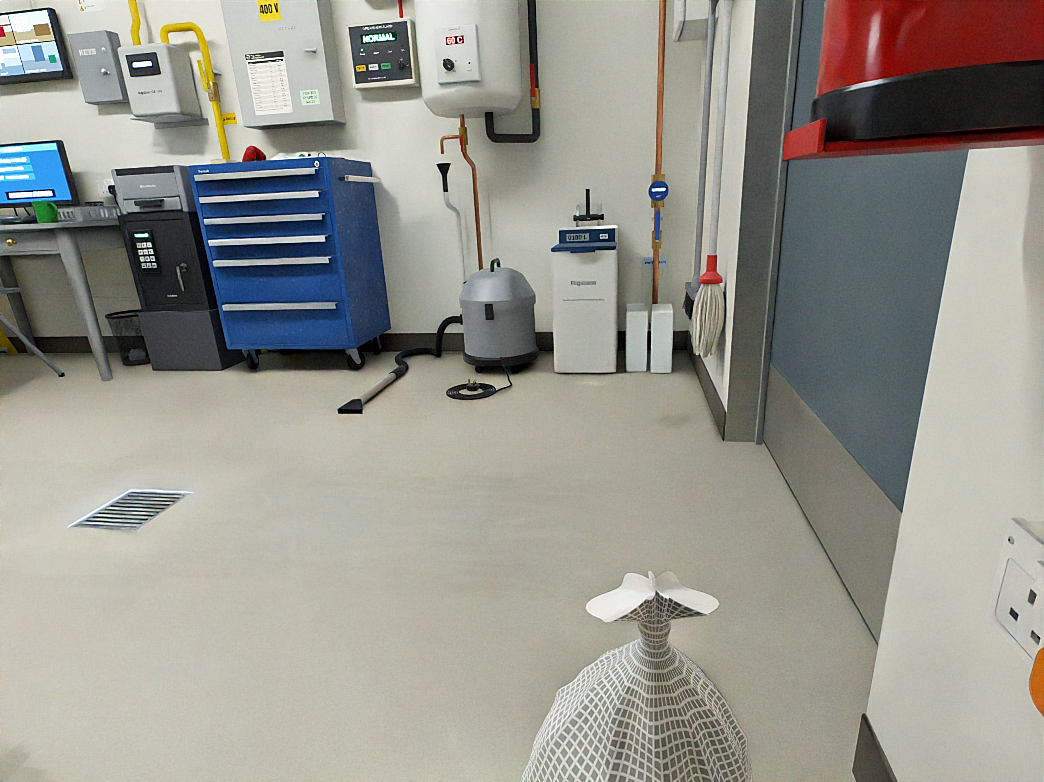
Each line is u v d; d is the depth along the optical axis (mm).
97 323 2750
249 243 2558
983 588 494
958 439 533
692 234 2684
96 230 2753
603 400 2203
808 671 921
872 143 366
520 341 2545
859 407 1030
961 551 527
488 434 1932
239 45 2626
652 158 2610
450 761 801
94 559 1326
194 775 800
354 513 1470
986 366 493
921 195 821
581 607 1090
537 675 939
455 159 2754
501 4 2201
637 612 509
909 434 848
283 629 1072
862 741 726
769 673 921
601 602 533
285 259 2554
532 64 2454
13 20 2827
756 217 1569
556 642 1007
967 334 521
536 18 2510
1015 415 456
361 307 2736
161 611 1138
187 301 2834
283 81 2643
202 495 1606
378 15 2610
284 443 1942
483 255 2878
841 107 373
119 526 1470
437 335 2747
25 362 3288
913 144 363
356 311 2685
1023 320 448
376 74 2622
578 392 2309
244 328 2737
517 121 2654
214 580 1227
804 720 837
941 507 561
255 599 1159
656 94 2526
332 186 2458
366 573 1224
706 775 518
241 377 2765
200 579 1233
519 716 866
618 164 2641
